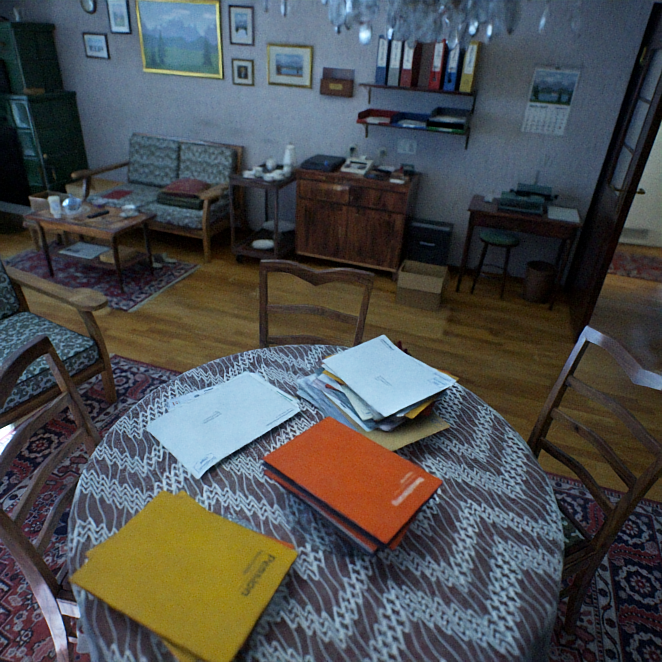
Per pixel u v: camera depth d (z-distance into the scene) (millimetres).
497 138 3893
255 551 1003
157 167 4753
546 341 3521
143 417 1434
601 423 2780
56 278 3938
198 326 3440
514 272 4329
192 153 4607
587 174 3803
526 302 4037
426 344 3399
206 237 4242
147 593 910
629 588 1928
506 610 1005
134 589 915
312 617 972
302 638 939
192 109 4620
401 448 1387
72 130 5013
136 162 4805
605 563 2017
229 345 3256
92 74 4793
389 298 3966
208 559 980
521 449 1404
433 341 3438
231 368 1664
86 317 2460
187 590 921
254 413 1442
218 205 4446
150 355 3111
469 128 3849
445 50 3533
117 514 1150
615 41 3385
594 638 1758
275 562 984
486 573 1075
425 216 4361
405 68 3614
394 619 978
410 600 1014
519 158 3907
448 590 1037
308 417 1478
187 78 4499
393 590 1029
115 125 4967
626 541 2113
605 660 1696
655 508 2274
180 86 4556
